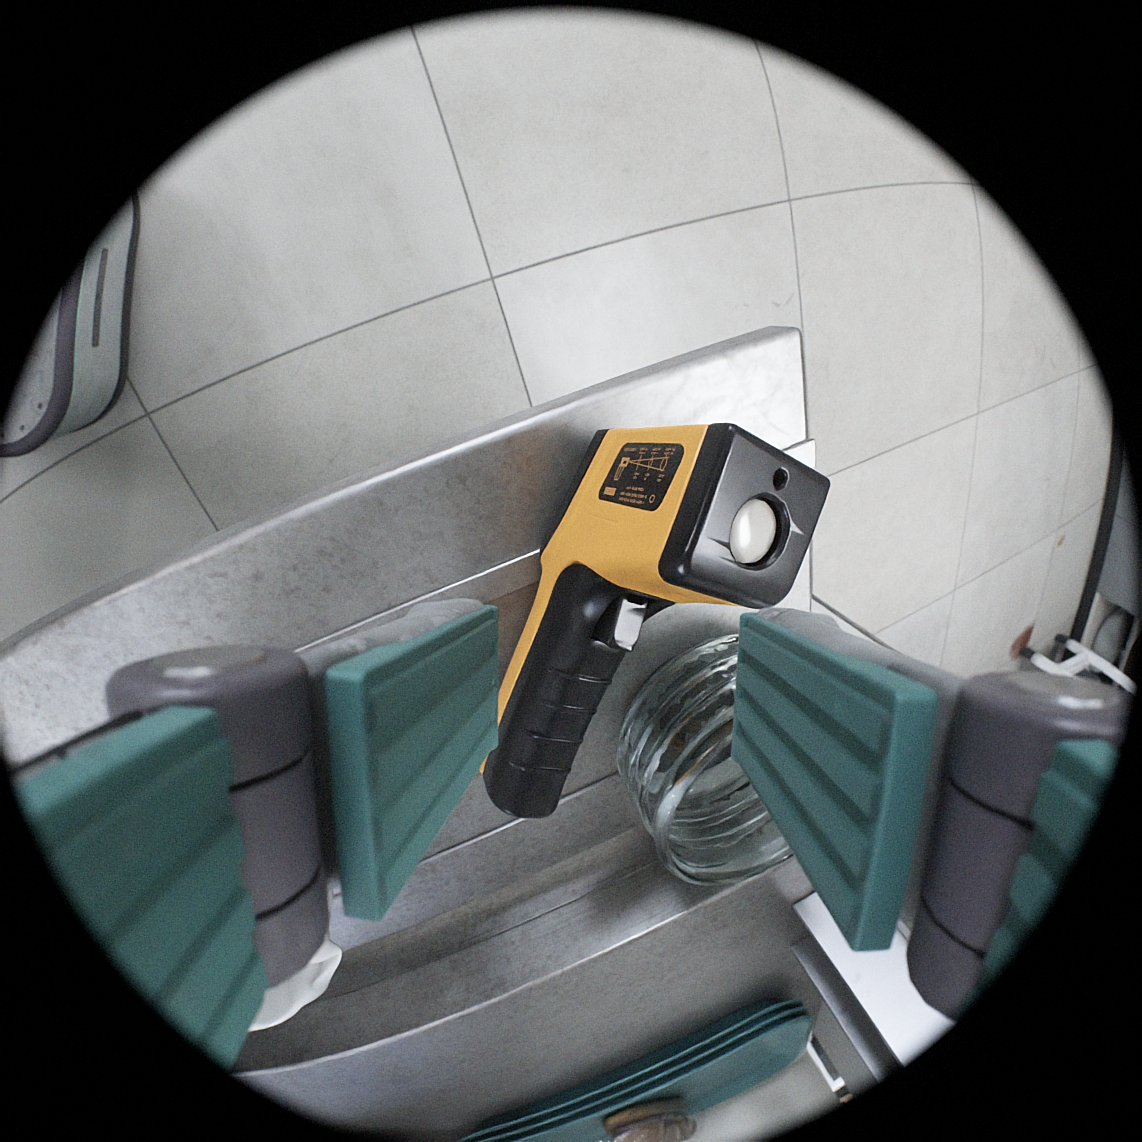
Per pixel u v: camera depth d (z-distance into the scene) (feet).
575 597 0.566
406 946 1.035
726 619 0.842
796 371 0.671
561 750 0.635
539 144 2.607
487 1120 1.247
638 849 1.090
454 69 2.298
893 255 3.517
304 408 2.895
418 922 0.979
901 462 4.479
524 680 0.629
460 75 2.323
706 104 2.711
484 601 0.679
